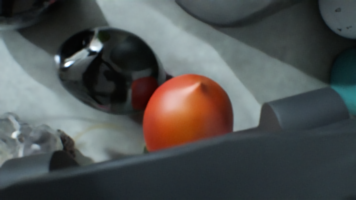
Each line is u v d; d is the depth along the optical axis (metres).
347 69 0.212
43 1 0.184
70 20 0.215
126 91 0.190
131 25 0.220
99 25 0.217
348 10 0.184
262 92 0.234
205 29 0.225
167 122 0.163
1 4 0.176
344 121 0.072
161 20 0.222
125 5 0.218
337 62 0.231
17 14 0.181
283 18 0.231
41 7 0.185
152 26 0.221
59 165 0.081
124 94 0.190
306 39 0.234
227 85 0.230
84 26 0.216
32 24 0.195
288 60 0.234
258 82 0.233
